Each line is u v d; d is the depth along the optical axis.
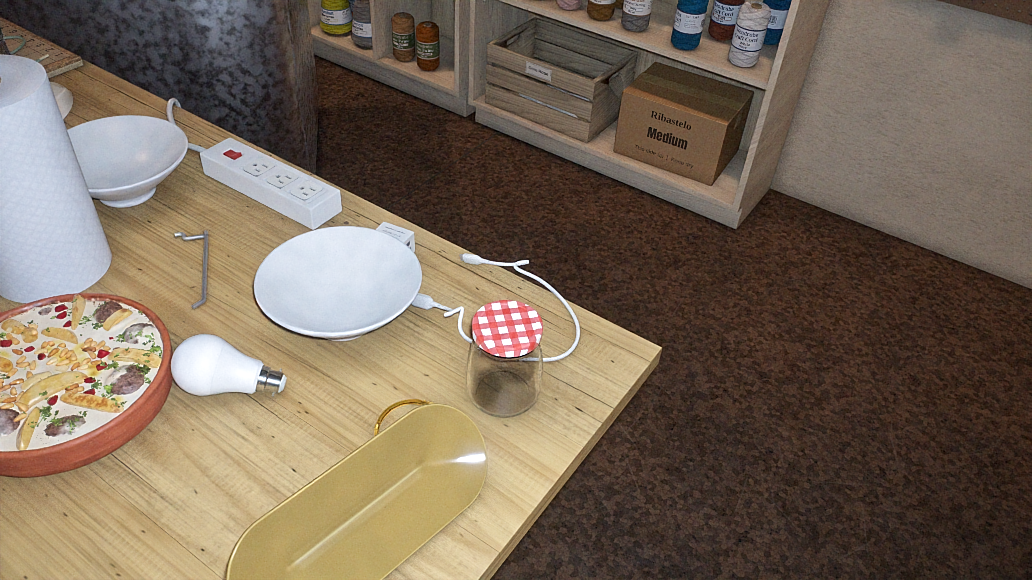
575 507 1.570
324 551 0.654
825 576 1.488
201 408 0.777
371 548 0.663
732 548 1.521
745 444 1.708
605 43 2.471
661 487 1.615
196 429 0.758
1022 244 2.103
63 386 0.741
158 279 0.911
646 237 2.230
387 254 0.886
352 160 2.439
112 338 0.794
